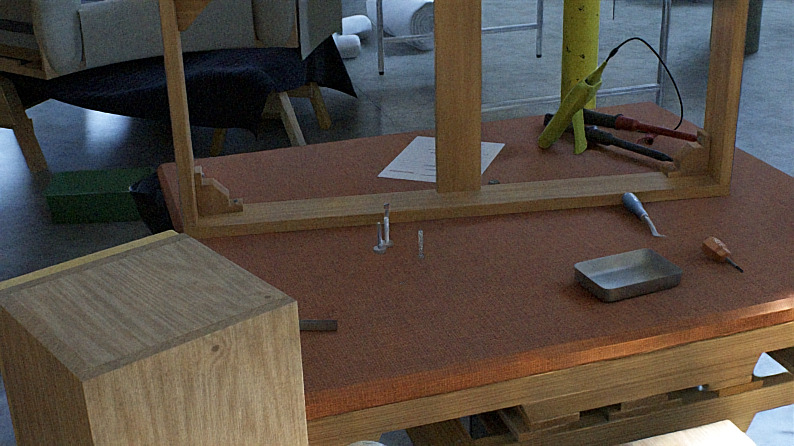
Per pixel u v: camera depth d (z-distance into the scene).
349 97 5.985
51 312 1.100
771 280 1.827
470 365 1.608
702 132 2.206
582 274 1.809
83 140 5.424
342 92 6.079
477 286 1.839
